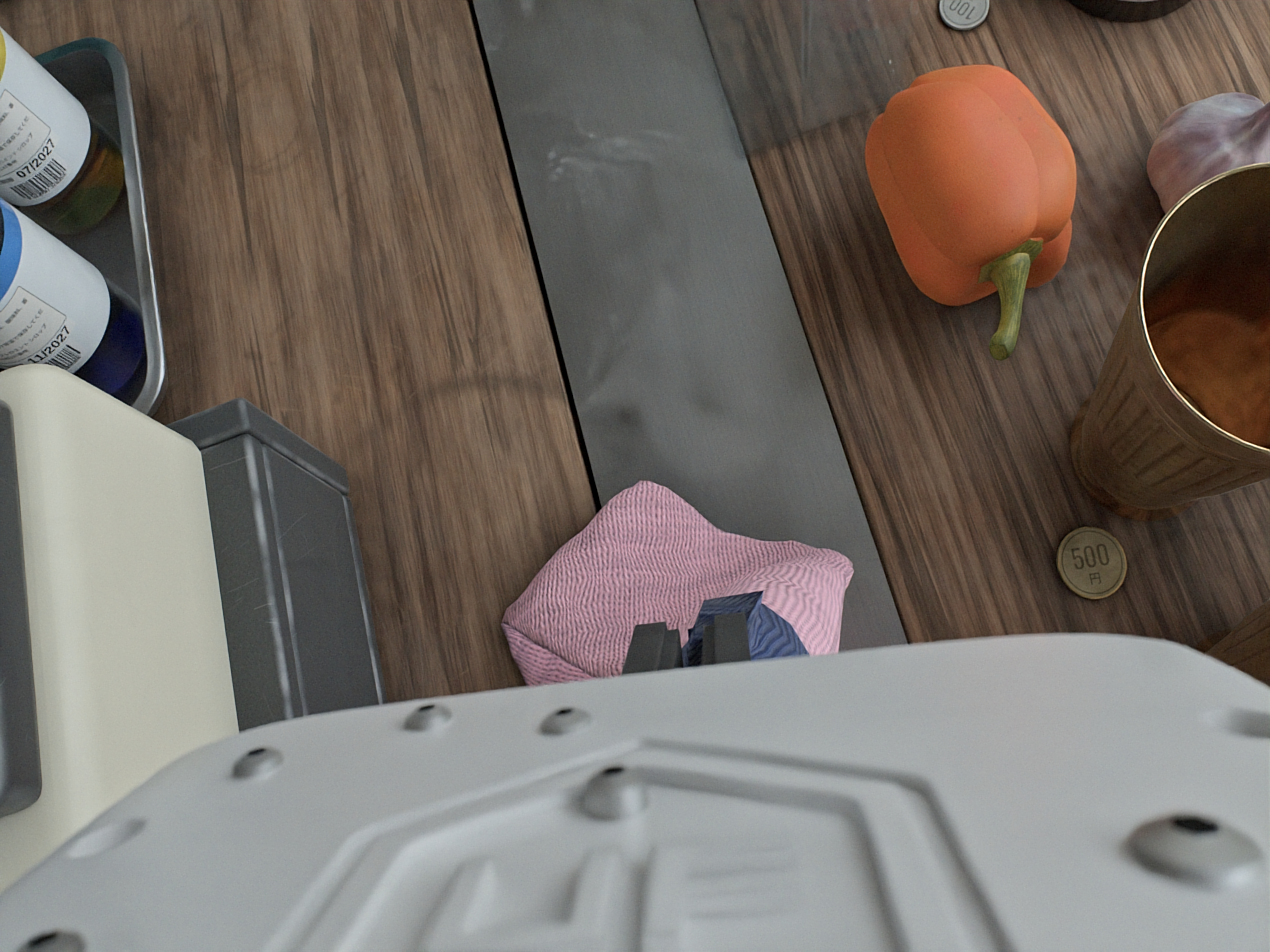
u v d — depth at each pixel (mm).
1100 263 439
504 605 450
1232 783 58
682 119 493
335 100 534
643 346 467
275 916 57
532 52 518
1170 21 461
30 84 469
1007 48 472
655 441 454
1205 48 455
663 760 70
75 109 502
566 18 519
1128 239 439
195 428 385
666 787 69
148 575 325
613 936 51
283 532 386
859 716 74
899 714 73
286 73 544
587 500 455
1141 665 78
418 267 500
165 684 317
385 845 64
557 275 484
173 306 520
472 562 457
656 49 505
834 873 54
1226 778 59
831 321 454
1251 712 69
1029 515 418
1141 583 404
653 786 69
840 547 428
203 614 351
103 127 552
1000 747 66
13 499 287
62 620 283
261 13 558
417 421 480
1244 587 397
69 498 297
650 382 462
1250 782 58
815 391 447
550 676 430
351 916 55
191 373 508
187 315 517
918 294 450
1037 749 65
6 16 591
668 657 148
